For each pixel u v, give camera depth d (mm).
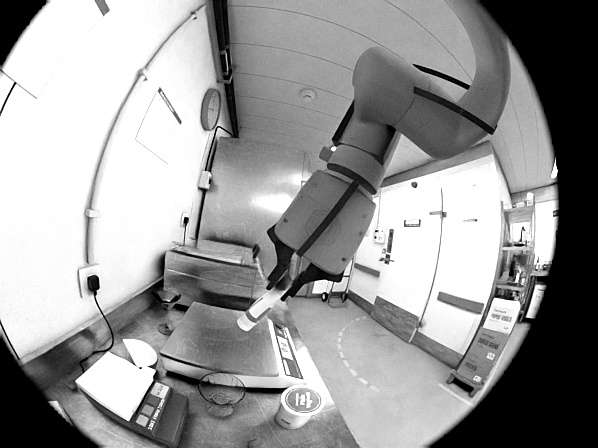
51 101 94
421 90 77
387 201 2498
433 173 1519
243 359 316
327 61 847
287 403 173
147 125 459
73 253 217
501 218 476
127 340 267
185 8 319
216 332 417
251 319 210
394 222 2171
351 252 171
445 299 937
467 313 561
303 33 668
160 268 717
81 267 238
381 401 448
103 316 258
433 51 371
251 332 454
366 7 354
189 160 924
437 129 90
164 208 721
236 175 1334
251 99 1436
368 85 110
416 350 931
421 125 100
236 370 270
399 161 1898
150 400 110
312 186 195
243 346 373
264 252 1288
